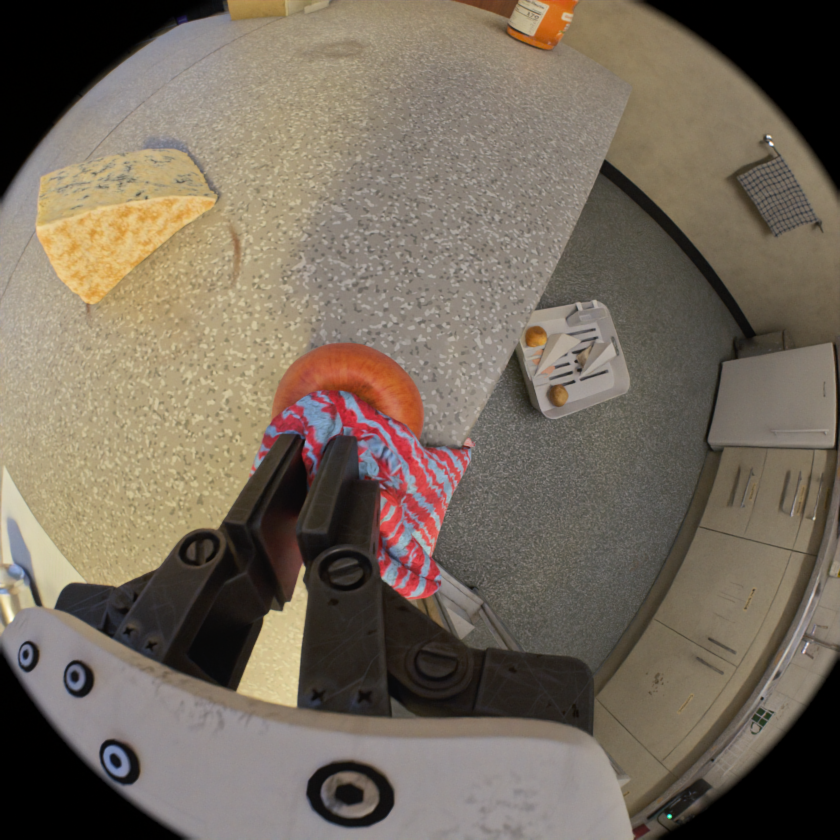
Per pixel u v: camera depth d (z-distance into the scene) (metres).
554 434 1.169
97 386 0.136
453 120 0.177
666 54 0.348
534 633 1.154
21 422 0.116
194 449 0.149
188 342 0.149
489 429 1.128
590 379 1.120
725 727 0.378
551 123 0.193
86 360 0.134
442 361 0.171
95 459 0.135
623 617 1.238
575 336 1.113
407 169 0.170
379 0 0.169
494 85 0.185
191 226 0.147
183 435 0.148
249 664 0.149
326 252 0.162
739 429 1.091
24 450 0.116
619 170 1.183
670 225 1.277
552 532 1.165
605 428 1.211
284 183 0.158
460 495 1.108
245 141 0.151
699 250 1.268
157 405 0.145
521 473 1.145
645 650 1.011
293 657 0.154
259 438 0.156
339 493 0.067
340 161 0.163
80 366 0.132
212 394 0.152
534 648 1.154
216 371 0.152
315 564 0.051
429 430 0.170
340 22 0.161
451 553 1.100
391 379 0.113
